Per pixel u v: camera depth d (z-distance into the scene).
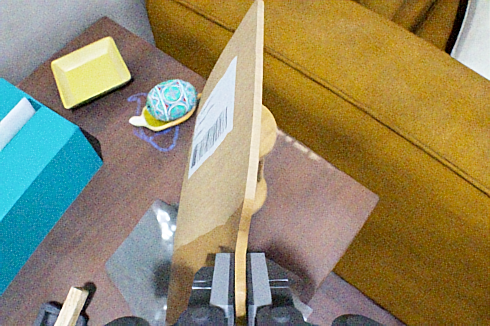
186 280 0.206
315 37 0.410
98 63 0.456
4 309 0.322
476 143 0.344
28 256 0.344
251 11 0.204
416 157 0.371
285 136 0.407
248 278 0.112
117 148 0.404
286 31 0.418
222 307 0.098
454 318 0.544
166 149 0.402
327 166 0.389
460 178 0.351
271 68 0.431
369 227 0.526
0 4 0.388
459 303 0.501
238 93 0.191
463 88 0.375
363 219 0.361
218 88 0.230
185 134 0.410
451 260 0.429
